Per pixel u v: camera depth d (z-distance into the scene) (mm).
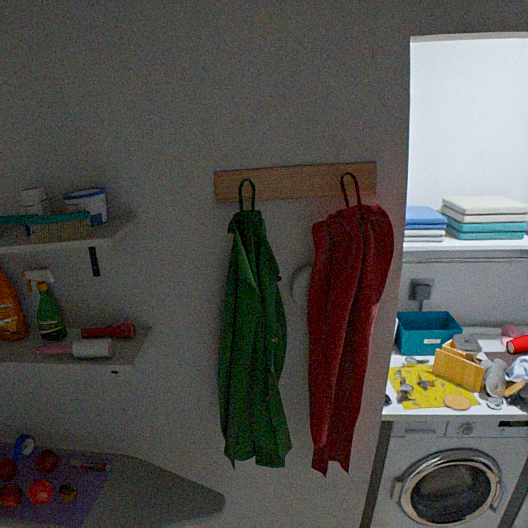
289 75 930
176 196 1137
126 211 1194
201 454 1506
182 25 943
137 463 1513
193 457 1522
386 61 855
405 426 1572
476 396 1442
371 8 815
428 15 786
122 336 1272
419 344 1721
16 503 1360
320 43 880
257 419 1170
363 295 1013
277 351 1153
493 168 1614
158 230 1193
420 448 1598
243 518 1594
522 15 723
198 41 951
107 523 1286
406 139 915
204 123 1035
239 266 979
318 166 990
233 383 1156
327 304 1069
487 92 1497
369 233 935
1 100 1144
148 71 1013
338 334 1050
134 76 1027
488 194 1665
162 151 1094
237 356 1123
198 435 1471
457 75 1508
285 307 1188
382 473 1704
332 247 988
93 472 1501
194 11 922
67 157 1169
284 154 1014
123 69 1026
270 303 1067
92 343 1179
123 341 1272
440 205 1752
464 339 1573
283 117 977
